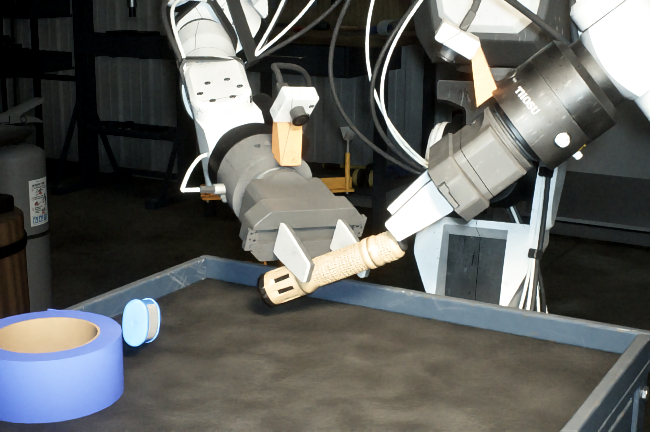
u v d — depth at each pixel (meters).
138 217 5.065
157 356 0.892
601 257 4.431
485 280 1.353
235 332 0.953
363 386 0.832
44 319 0.839
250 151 1.025
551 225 1.323
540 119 0.844
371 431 0.751
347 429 0.754
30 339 0.838
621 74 0.835
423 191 0.889
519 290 1.350
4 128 2.906
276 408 0.789
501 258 1.344
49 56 5.846
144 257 4.371
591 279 4.114
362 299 1.029
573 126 0.844
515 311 0.951
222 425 0.759
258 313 1.005
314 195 1.001
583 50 0.847
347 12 5.120
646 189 4.785
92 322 0.831
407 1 4.950
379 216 4.615
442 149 0.901
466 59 1.318
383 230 4.650
